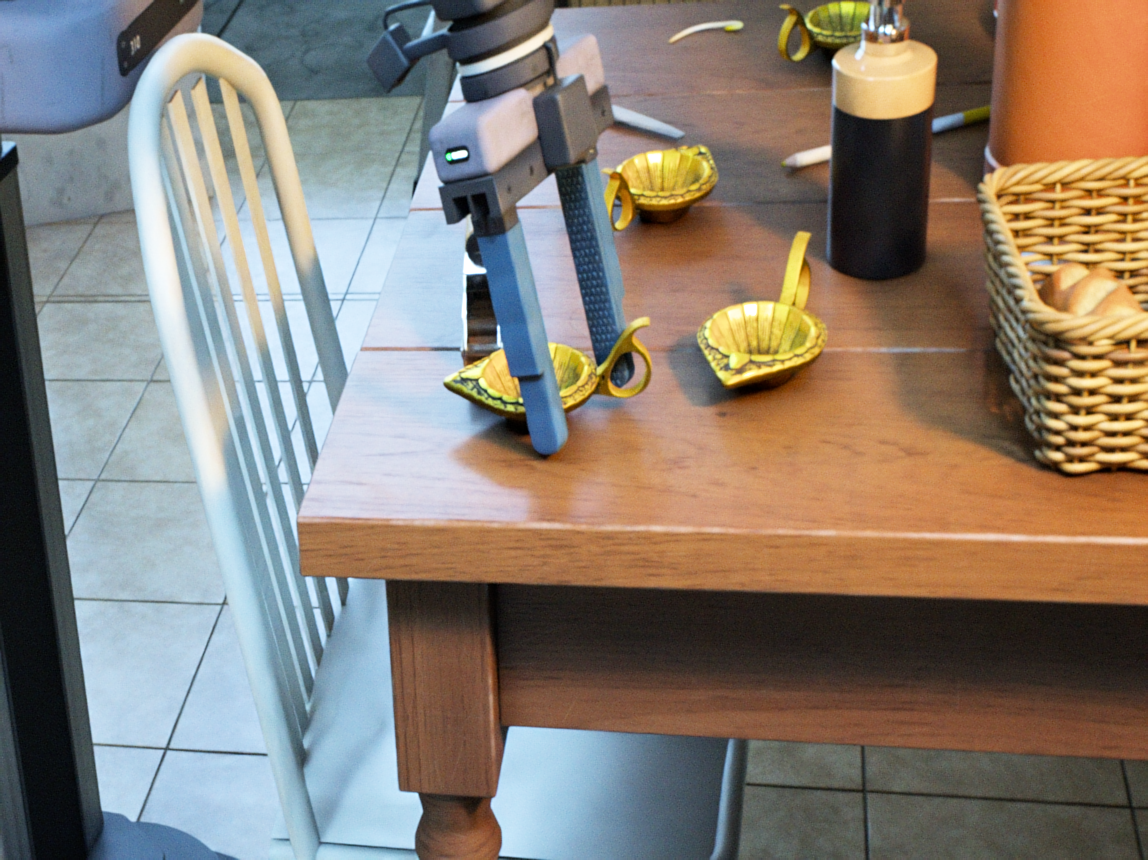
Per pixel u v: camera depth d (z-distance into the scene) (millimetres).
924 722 1211
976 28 1709
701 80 1697
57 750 1987
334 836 1566
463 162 1153
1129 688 1167
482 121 1136
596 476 1201
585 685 1264
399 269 1474
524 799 1582
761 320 1291
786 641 1214
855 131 1326
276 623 1643
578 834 1534
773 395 1251
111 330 3506
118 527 2957
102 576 2853
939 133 1542
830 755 2323
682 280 1397
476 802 1308
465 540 1184
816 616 1202
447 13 1168
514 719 1288
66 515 3006
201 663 2649
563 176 1231
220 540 1473
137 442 3161
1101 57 1337
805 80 1666
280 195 1759
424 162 3722
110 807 2424
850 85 1319
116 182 3914
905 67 1309
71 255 3795
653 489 1181
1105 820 2174
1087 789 2218
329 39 4605
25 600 1898
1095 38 1333
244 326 3448
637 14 1852
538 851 1521
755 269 1396
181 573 2831
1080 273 1212
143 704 2587
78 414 3265
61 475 3107
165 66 1545
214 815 2385
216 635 2693
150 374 3347
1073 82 1349
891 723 1218
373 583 1852
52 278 3720
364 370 1352
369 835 1561
